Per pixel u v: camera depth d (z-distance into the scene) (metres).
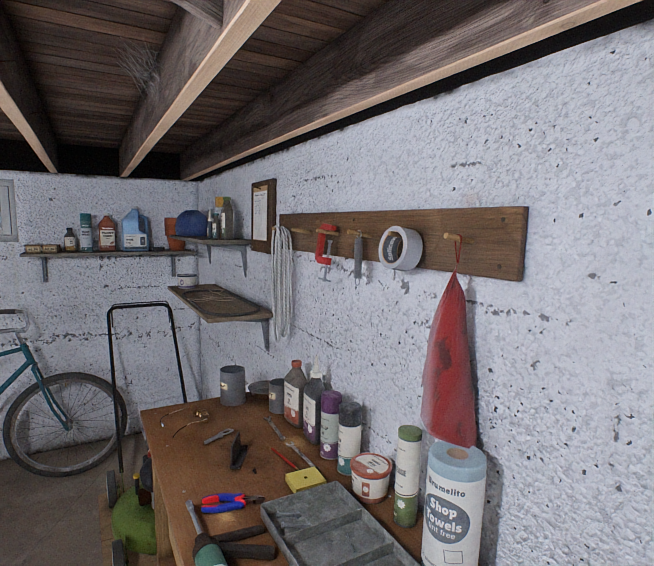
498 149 0.816
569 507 0.727
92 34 1.105
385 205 1.133
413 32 0.859
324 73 1.180
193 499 1.072
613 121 0.636
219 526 0.977
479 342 0.886
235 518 1.005
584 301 0.693
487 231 0.824
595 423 0.681
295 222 1.580
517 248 0.768
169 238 2.829
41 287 2.653
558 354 0.731
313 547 0.915
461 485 0.774
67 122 2.099
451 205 0.929
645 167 0.602
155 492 1.577
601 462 0.677
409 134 1.038
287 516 1.012
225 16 0.650
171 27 1.037
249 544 0.893
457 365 0.842
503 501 0.852
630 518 0.643
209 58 0.763
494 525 0.874
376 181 1.163
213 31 0.713
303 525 0.968
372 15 0.974
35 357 2.689
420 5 0.837
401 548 0.878
